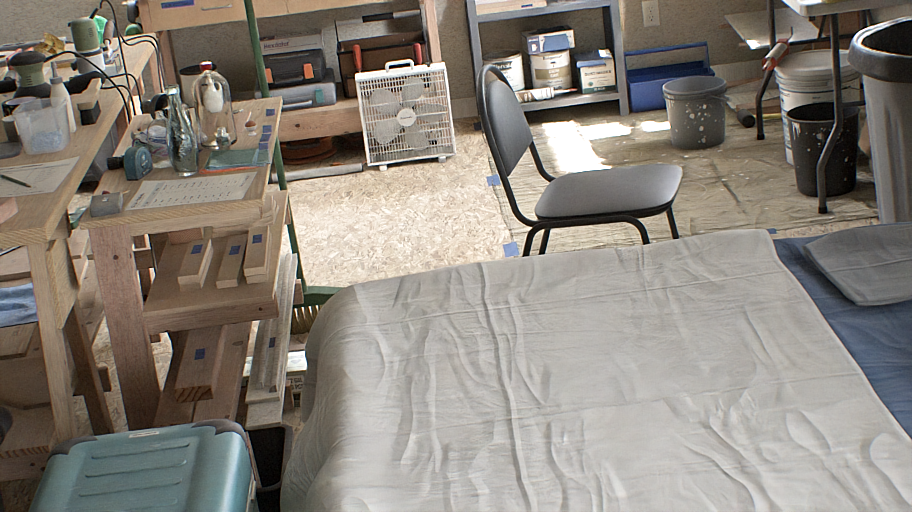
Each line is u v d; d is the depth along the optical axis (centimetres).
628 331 326.8
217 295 413.5
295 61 709.0
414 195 659.2
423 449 288.8
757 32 707.6
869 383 296.6
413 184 673.3
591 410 294.5
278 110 473.4
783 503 255.3
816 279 343.8
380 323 346.5
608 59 728.1
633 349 318.1
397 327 343.4
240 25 744.9
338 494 274.6
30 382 432.9
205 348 430.7
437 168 690.4
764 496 258.1
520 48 754.0
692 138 668.7
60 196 394.7
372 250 603.2
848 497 254.7
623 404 295.5
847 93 619.7
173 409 406.4
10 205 383.1
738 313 327.9
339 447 292.6
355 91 714.8
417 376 318.4
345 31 747.9
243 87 753.7
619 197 474.4
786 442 274.0
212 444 296.2
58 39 548.5
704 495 260.7
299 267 522.1
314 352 372.6
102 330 559.8
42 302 400.1
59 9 738.9
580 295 347.9
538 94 728.7
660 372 306.5
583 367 312.6
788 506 254.3
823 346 307.9
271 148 435.8
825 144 588.4
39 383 431.5
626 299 342.8
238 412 423.3
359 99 688.4
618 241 580.1
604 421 289.7
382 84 714.2
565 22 751.2
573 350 320.8
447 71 755.8
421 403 306.6
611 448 279.6
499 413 298.1
